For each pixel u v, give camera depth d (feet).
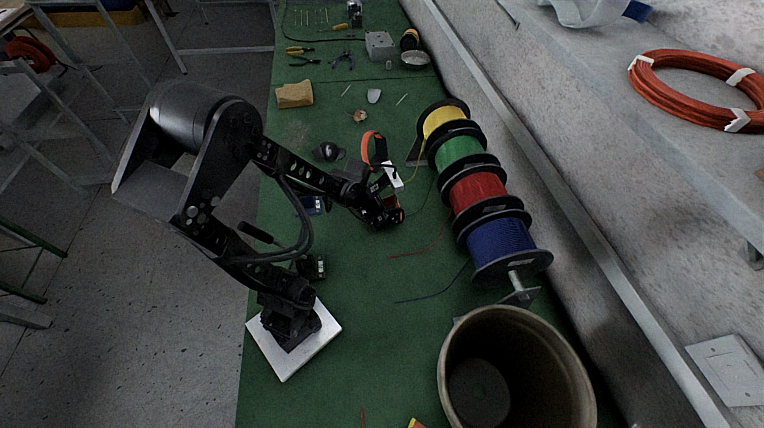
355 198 2.314
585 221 2.144
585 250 2.249
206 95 0.859
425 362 2.225
